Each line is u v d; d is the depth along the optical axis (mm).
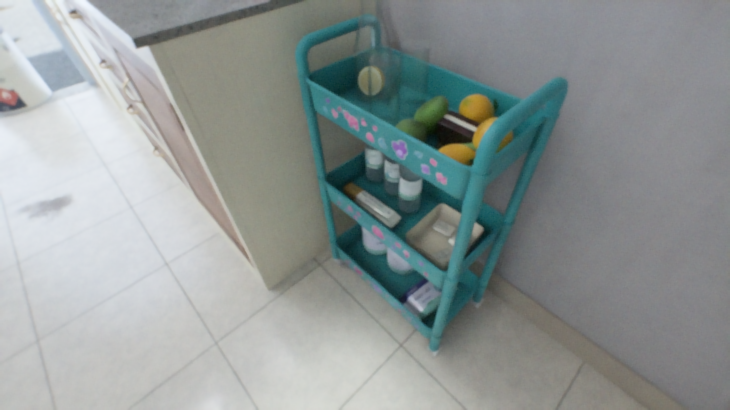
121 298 1154
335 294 1145
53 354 1029
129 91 1122
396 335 1044
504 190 876
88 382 972
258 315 1100
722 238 578
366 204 910
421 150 555
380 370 975
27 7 3460
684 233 617
